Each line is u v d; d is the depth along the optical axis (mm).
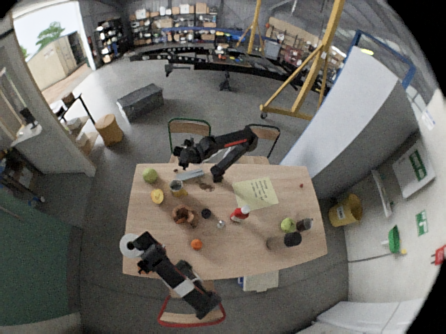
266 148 2110
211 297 359
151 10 4289
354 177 1134
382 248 682
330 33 755
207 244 777
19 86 356
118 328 867
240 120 2390
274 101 2855
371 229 953
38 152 1217
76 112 2569
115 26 3702
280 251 754
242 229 823
